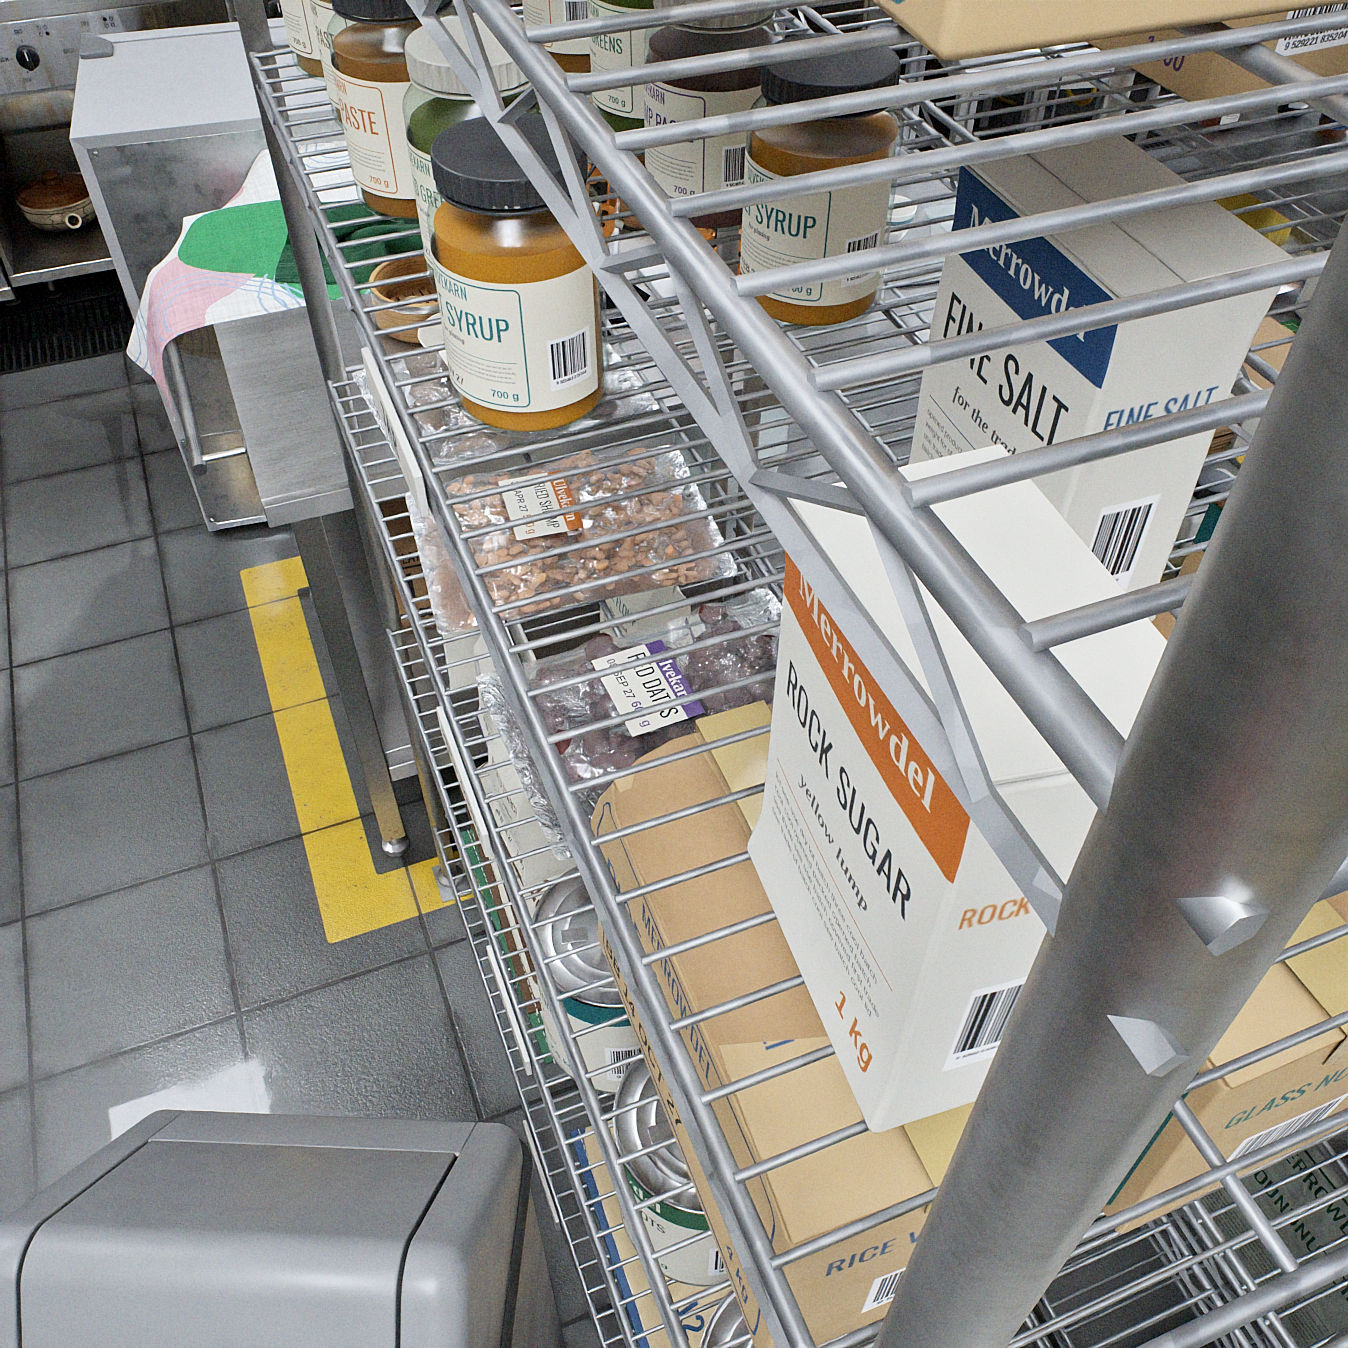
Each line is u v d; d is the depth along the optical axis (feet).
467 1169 3.291
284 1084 5.983
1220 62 3.258
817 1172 1.855
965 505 1.212
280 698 7.680
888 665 0.620
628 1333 3.449
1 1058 6.069
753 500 0.717
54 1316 2.789
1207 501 2.211
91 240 10.238
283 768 7.304
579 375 2.255
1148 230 1.594
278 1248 2.818
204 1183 3.138
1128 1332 3.450
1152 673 1.059
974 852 1.061
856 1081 1.438
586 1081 2.643
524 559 2.097
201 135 6.824
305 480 4.958
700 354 0.744
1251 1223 1.381
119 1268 2.788
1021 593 1.129
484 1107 5.909
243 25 3.549
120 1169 3.212
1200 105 0.846
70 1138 5.801
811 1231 1.794
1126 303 0.670
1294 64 0.926
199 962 6.431
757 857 1.649
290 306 5.840
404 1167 3.290
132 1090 5.961
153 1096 5.941
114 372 10.090
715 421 0.759
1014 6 0.868
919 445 2.082
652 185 0.782
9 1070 6.027
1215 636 0.371
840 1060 1.471
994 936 1.167
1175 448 1.724
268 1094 5.949
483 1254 3.020
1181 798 0.409
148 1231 2.855
